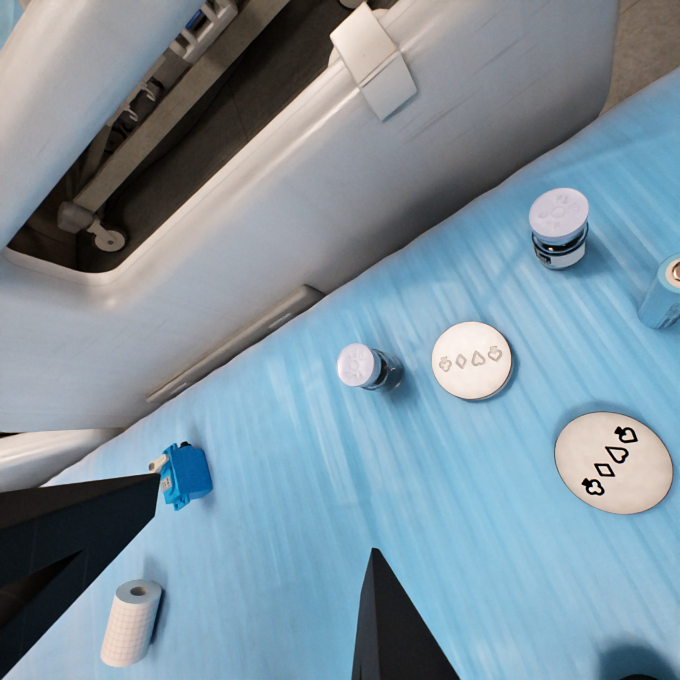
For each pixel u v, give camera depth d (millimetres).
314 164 264
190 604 343
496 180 345
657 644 186
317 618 279
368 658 54
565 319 235
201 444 377
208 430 376
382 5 1240
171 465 338
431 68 231
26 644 62
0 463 540
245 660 303
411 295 292
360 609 72
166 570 366
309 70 1363
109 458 455
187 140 1696
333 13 1358
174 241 297
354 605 269
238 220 286
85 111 191
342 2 1254
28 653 455
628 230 228
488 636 221
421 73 232
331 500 290
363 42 225
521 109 282
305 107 247
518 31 229
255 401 351
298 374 333
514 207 266
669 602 186
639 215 226
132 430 453
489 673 217
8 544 55
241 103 1539
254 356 365
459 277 277
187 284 330
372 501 273
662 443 192
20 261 287
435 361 260
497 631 220
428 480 260
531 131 305
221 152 1542
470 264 274
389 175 296
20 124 187
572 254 221
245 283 356
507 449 236
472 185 340
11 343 322
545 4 220
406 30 218
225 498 346
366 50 222
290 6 1500
